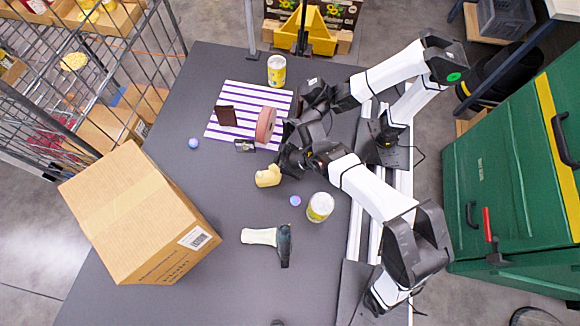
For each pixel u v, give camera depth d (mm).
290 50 2087
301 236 842
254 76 1129
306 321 742
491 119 1384
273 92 1090
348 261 775
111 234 551
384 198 432
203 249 754
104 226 558
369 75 656
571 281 1089
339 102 713
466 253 1358
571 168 921
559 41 1902
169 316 748
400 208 410
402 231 379
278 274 794
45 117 756
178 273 744
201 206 885
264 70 1143
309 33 2129
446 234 400
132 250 537
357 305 726
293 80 1118
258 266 804
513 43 1802
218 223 861
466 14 2245
